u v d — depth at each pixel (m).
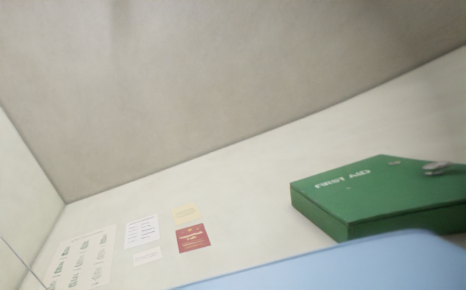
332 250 0.489
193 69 1.861
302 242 1.008
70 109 2.000
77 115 2.022
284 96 1.957
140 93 1.940
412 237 0.465
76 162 2.222
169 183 1.962
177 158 2.200
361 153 1.363
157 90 1.929
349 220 0.850
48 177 2.297
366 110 1.732
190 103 1.975
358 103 1.862
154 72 1.870
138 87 1.919
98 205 2.130
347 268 0.453
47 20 1.737
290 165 1.519
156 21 1.729
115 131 2.083
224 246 1.147
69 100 1.967
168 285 1.073
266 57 1.834
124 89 1.926
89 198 2.358
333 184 1.029
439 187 0.861
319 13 1.757
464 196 0.814
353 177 1.022
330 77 1.912
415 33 1.858
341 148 1.470
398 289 0.410
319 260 0.482
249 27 1.756
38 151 2.174
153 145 2.141
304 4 1.733
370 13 1.787
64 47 1.800
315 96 1.965
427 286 0.407
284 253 0.994
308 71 1.886
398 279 0.420
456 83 1.590
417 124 1.405
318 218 1.011
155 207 1.714
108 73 1.874
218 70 1.865
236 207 1.365
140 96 1.950
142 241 1.423
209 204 1.490
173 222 1.471
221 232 1.236
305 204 1.072
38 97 1.959
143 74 1.876
